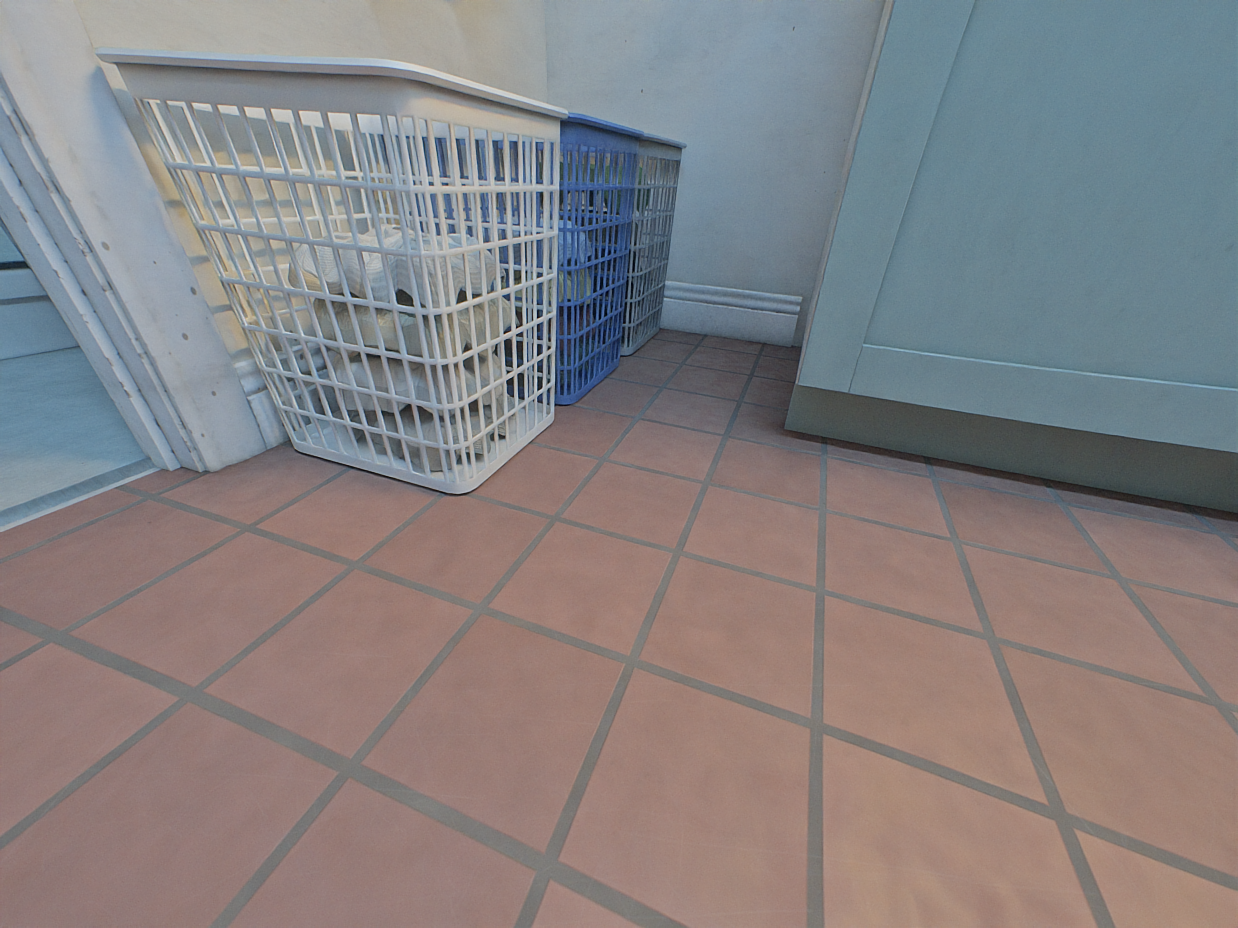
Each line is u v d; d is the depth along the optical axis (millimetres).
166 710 363
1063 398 602
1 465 621
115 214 497
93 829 302
